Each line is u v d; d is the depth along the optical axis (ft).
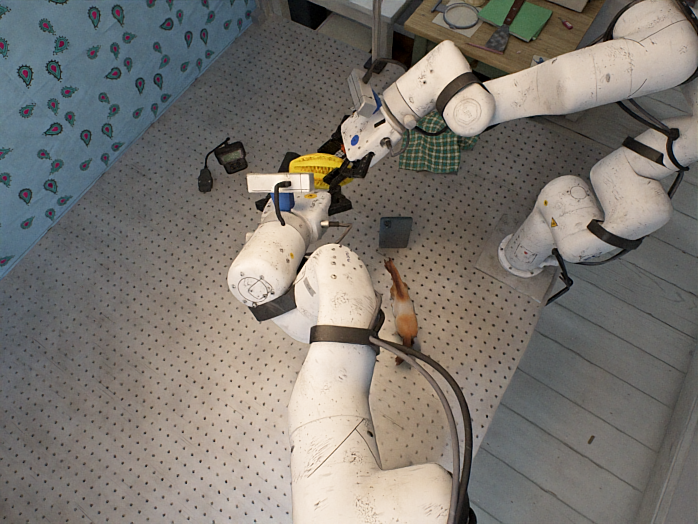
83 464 3.055
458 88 1.993
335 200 2.234
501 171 3.881
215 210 3.848
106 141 3.911
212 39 4.419
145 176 4.032
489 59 4.961
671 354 5.860
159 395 3.221
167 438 3.097
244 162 3.882
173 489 2.962
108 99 3.716
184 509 2.910
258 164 4.029
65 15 3.075
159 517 2.897
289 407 1.328
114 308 3.516
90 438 3.119
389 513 1.025
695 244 6.490
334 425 1.202
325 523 1.029
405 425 3.063
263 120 4.239
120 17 3.443
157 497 2.946
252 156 4.069
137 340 3.399
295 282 1.635
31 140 3.307
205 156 4.094
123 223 3.836
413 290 3.466
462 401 1.090
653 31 1.741
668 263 6.388
